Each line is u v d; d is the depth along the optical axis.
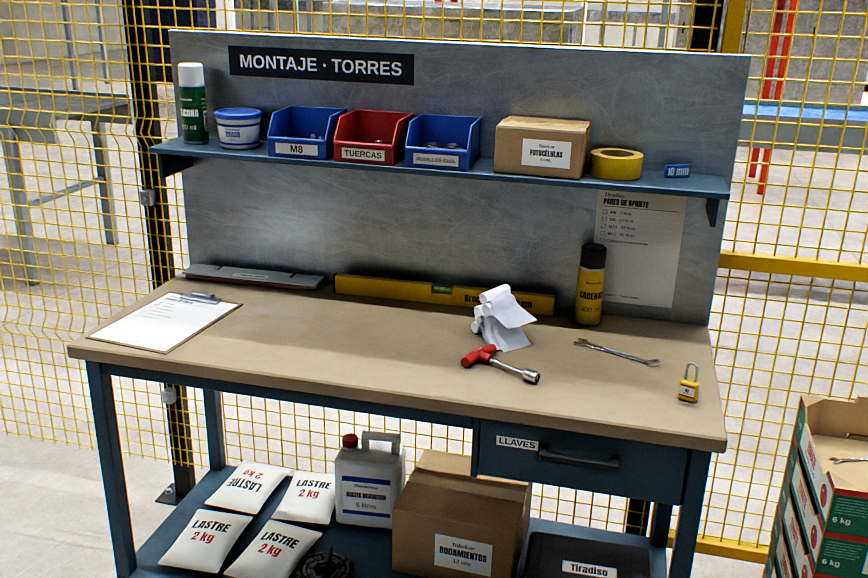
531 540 2.138
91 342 1.870
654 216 1.978
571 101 1.932
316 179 2.164
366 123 2.069
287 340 1.904
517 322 1.873
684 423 1.590
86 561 2.491
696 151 1.902
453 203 2.093
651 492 1.650
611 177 1.835
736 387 3.653
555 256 2.076
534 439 1.674
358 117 2.069
